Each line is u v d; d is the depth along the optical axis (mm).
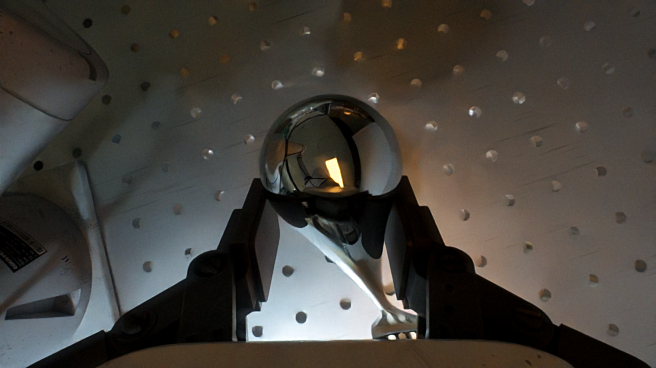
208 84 375
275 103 368
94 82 188
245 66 374
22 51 144
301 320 352
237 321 98
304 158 93
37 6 202
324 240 106
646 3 351
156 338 79
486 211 341
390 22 368
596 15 353
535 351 61
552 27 355
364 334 337
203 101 373
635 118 340
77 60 170
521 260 334
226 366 58
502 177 344
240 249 95
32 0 206
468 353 60
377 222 107
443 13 365
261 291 107
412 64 362
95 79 188
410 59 362
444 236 342
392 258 119
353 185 94
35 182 365
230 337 71
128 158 373
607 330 334
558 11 357
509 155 345
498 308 83
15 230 303
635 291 324
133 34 387
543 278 331
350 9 373
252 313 347
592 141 341
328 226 101
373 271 123
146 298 356
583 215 335
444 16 365
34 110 166
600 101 344
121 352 77
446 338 70
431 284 83
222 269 91
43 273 306
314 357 60
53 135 197
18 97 156
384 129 102
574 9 356
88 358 76
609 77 346
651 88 342
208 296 81
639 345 320
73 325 337
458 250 93
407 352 60
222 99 372
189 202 363
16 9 155
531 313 79
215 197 365
